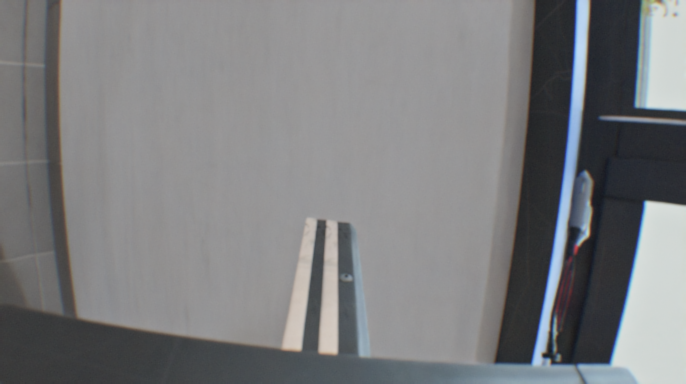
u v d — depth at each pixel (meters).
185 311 0.431
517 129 0.196
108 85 0.505
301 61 0.282
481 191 0.212
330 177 0.277
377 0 0.237
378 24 0.239
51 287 0.753
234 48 0.327
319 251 0.088
